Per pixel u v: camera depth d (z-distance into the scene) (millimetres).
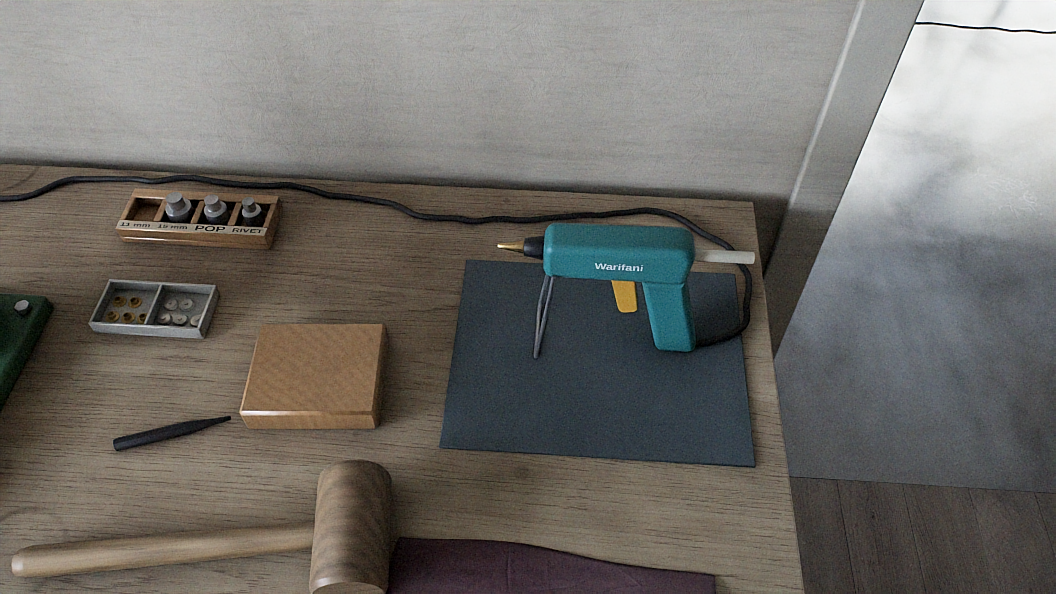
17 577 685
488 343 824
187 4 818
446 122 913
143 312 845
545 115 897
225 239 891
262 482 737
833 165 907
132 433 766
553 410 778
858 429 1787
